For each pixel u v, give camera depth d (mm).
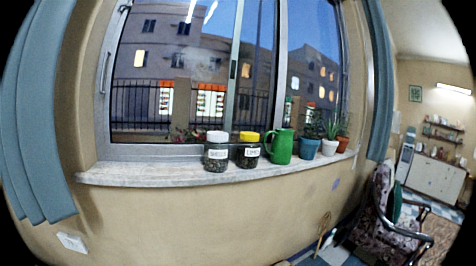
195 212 428
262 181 514
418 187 1292
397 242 418
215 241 489
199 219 439
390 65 624
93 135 322
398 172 1902
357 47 731
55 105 182
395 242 433
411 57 1474
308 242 895
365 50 770
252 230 558
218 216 468
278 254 733
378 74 702
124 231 329
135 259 354
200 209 434
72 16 132
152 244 380
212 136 414
